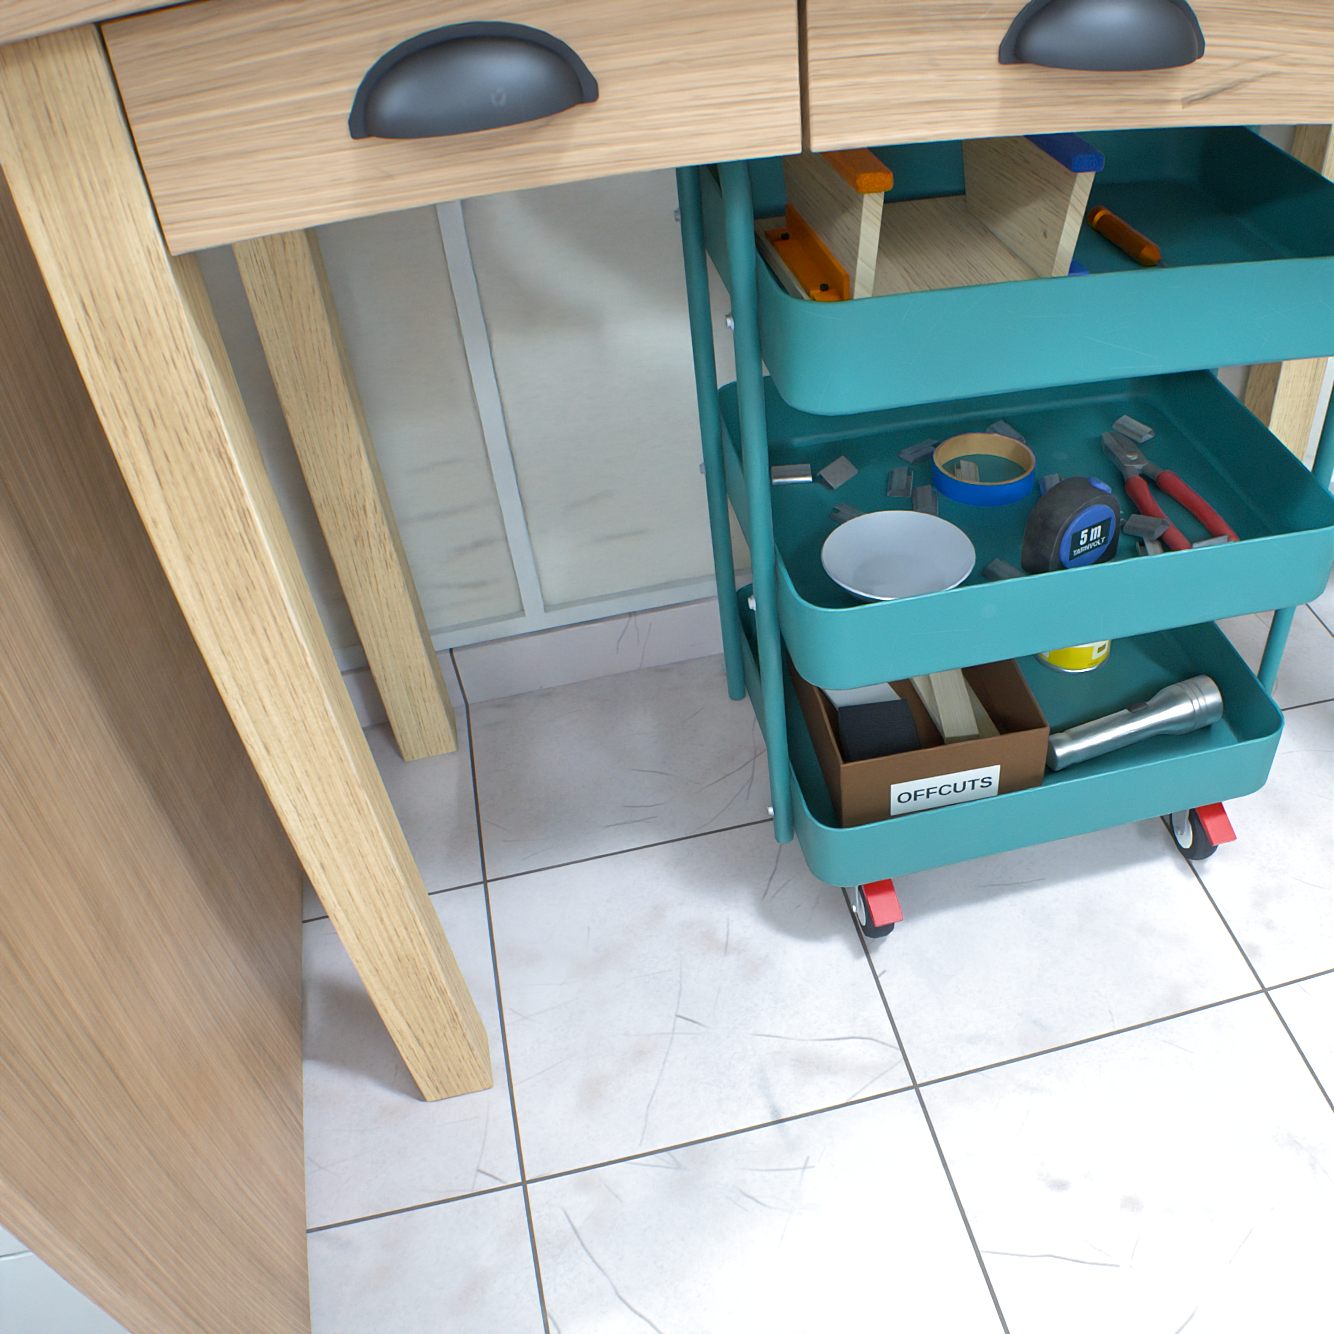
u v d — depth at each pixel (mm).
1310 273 692
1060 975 1041
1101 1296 854
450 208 909
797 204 787
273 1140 843
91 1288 546
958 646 830
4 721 561
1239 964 1048
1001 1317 844
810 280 752
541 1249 875
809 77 502
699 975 1041
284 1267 796
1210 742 1092
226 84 430
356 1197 898
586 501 1153
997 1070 980
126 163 438
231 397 554
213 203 462
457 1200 899
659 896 1097
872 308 637
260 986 898
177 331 495
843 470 996
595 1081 971
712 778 1195
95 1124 572
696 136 507
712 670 1301
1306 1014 1013
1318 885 1106
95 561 719
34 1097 516
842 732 1063
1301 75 556
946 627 815
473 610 1200
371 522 1012
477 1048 927
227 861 883
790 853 1131
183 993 737
